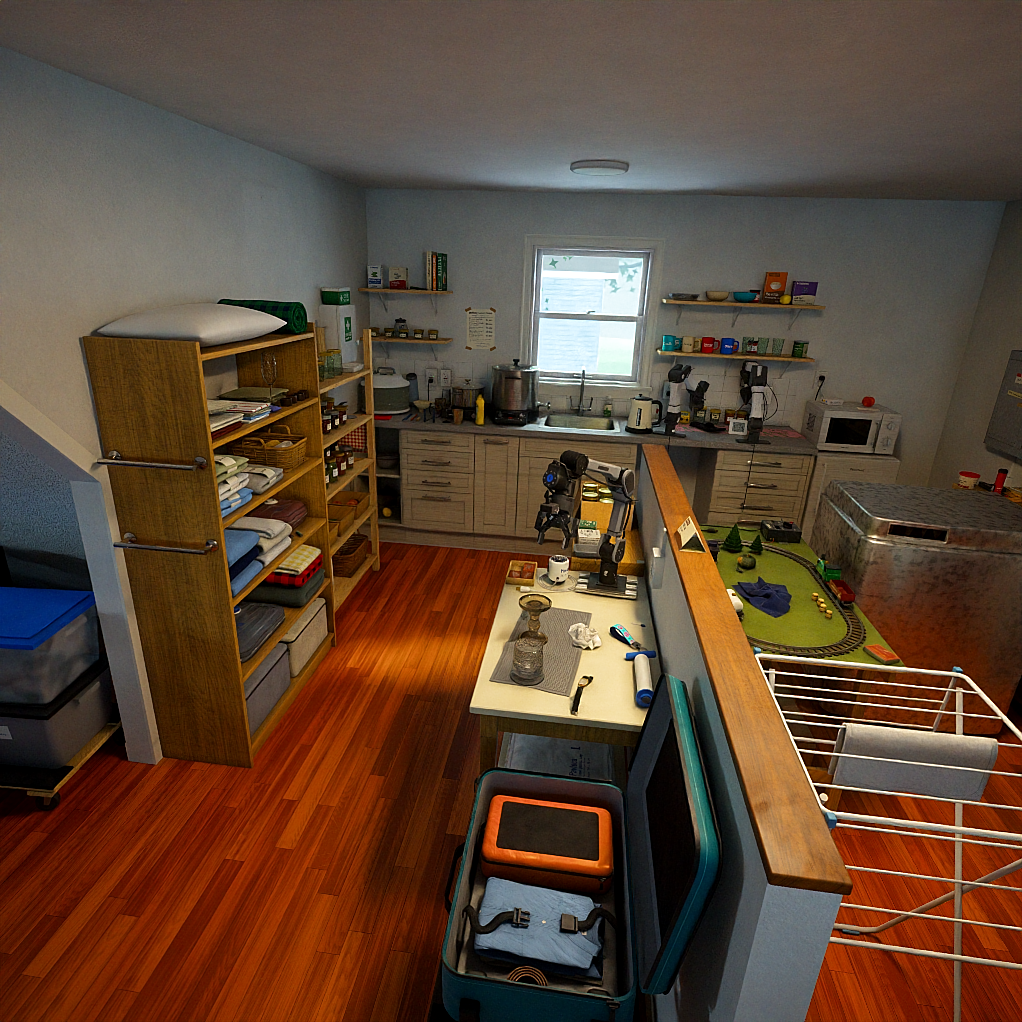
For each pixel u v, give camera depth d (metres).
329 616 3.261
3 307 1.715
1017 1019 1.736
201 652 2.339
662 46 1.487
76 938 1.858
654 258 4.217
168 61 1.728
